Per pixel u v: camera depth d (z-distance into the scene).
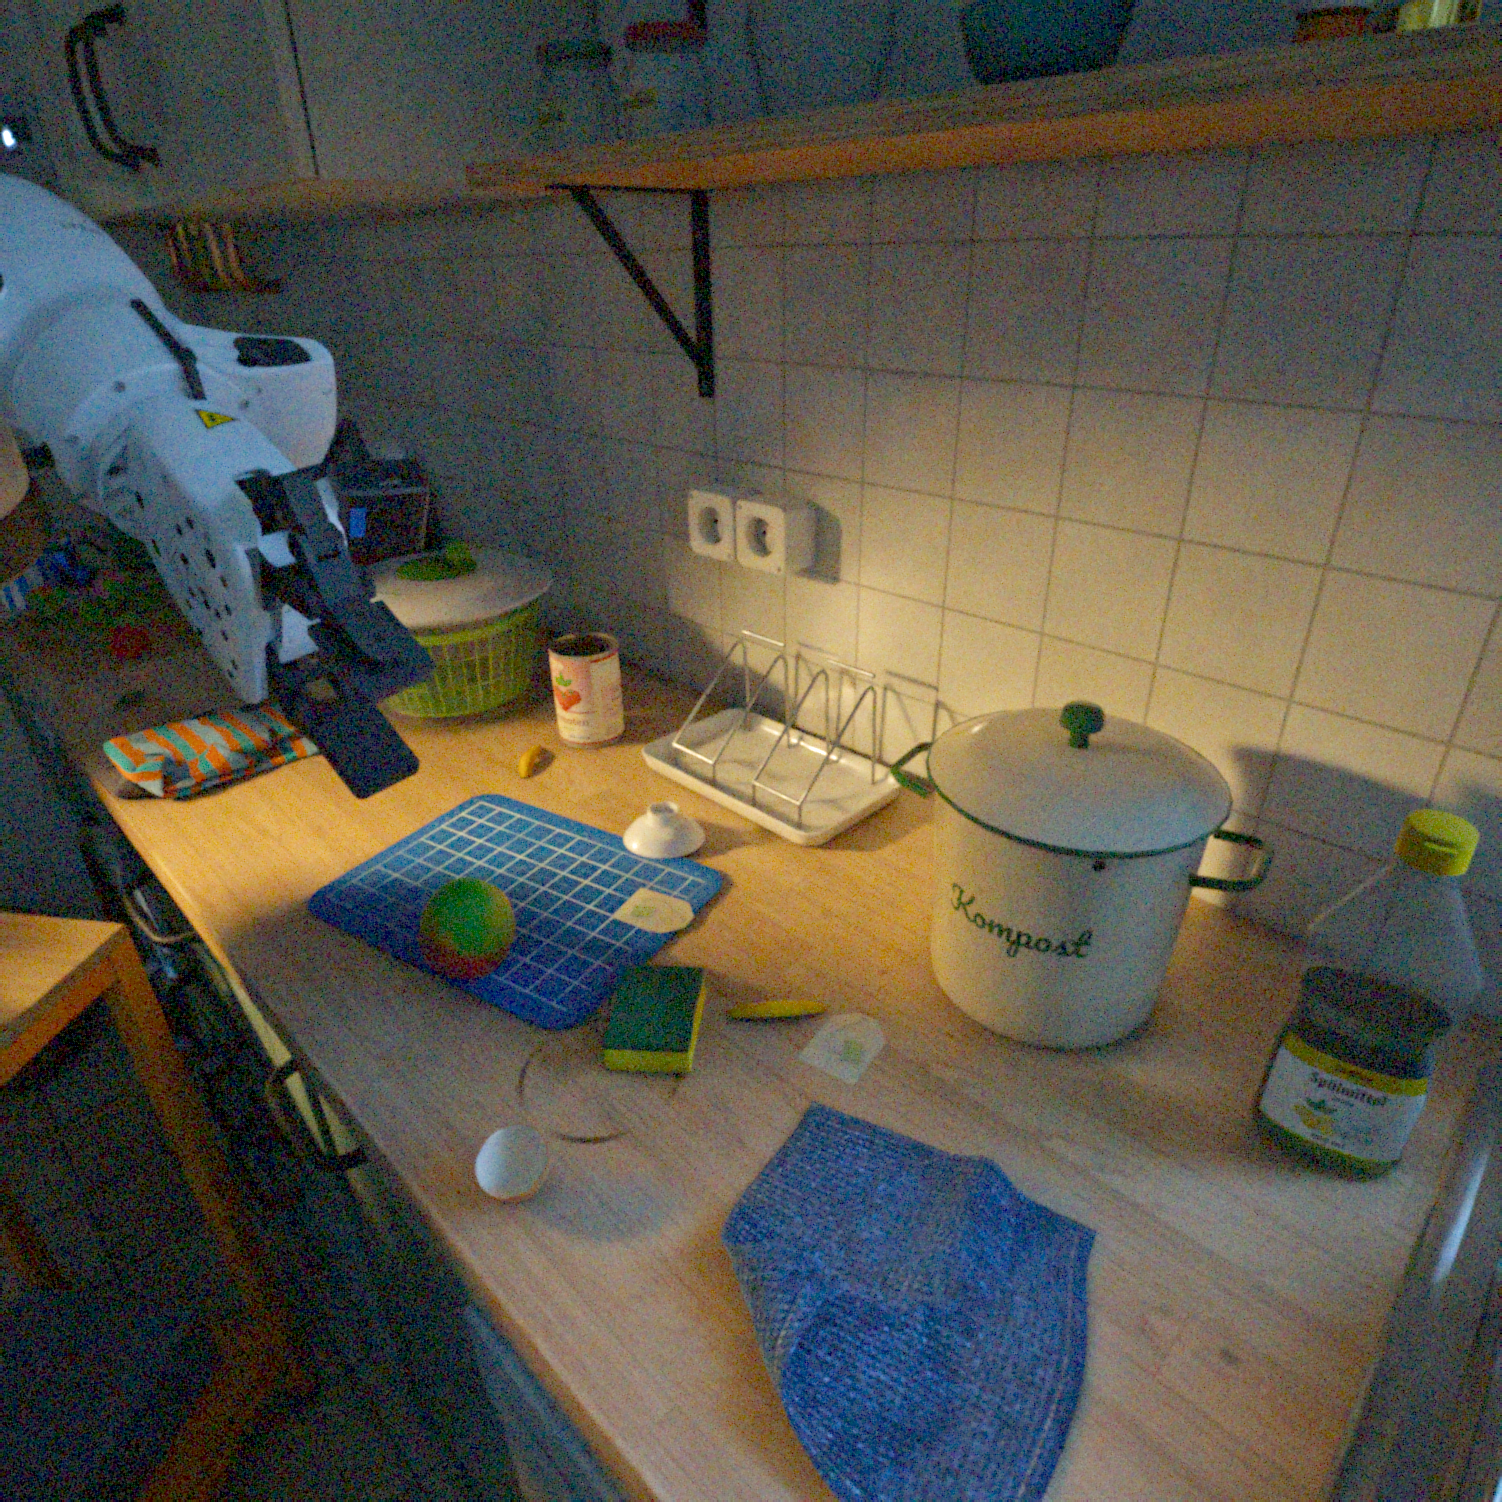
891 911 0.766
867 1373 0.445
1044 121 0.465
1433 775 0.619
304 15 0.741
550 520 1.266
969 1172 0.530
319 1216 1.082
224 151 0.859
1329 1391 0.433
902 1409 0.431
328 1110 0.820
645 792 0.943
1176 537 0.686
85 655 1.307
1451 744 0.605
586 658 0.980
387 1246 0.853
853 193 0.775
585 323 1.075
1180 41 0.583
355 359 1.510
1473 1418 0.405
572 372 1.123
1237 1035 0.636
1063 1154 0.555
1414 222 0.527
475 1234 0.515
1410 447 0.566
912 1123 0.578
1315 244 0.564
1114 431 0.692
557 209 1.041
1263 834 0.716
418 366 1.375
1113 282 0.656
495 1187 0.535
